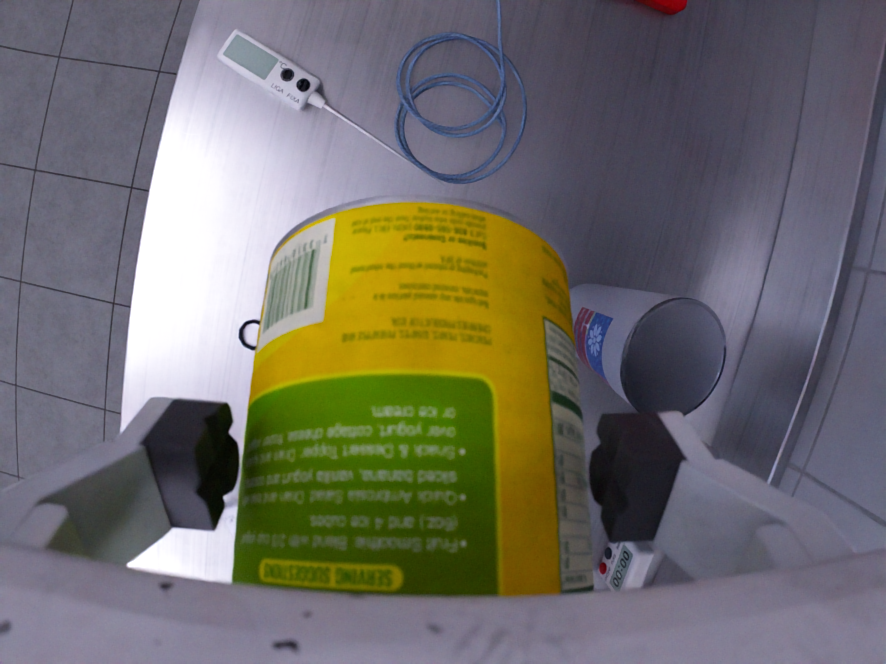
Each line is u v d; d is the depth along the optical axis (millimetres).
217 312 426
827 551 56
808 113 472
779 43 463
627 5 429
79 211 1155
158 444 75
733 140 477
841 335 423
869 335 391
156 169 390
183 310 420
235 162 402
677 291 500
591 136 451
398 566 74
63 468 65
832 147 438
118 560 71
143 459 74
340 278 97
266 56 373
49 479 62
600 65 438
